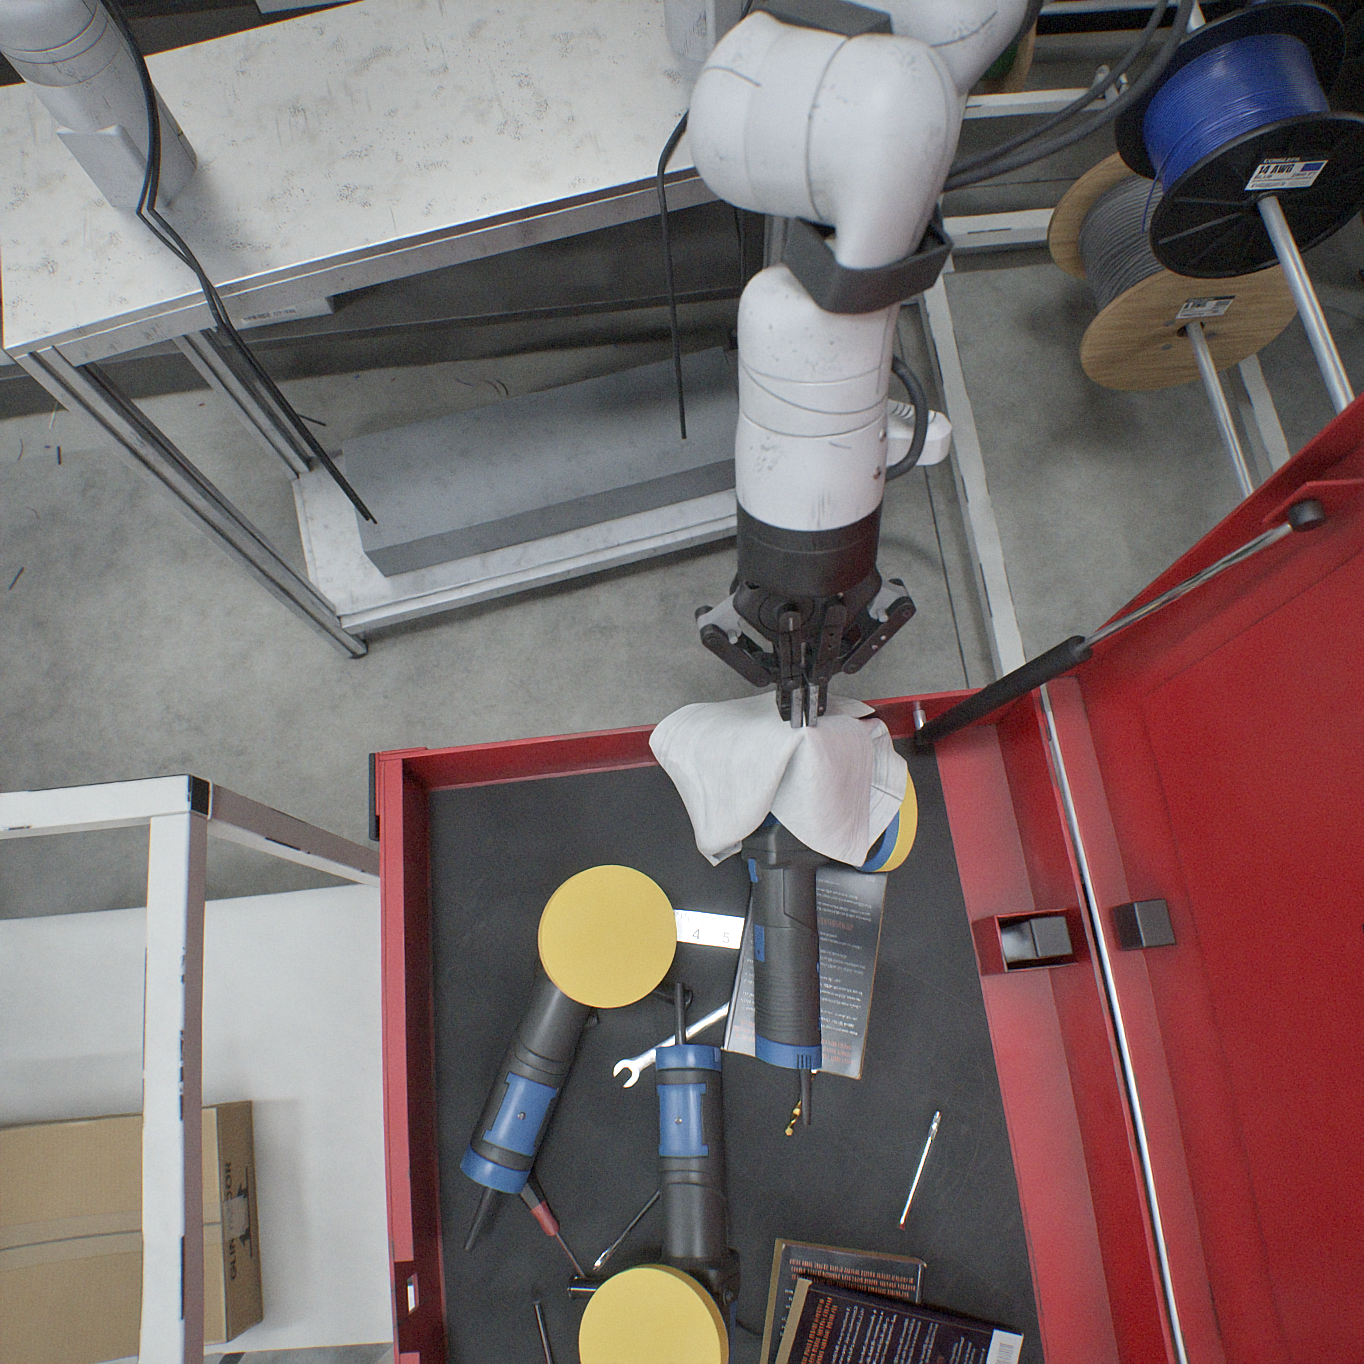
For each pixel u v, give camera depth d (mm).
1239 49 958
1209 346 1467
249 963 1400
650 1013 838
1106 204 1422
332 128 983
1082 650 635
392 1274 687
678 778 803
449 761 825
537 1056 771
